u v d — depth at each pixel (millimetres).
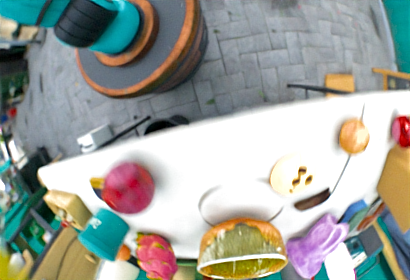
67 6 96
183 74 557
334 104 107
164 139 143
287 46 658
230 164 148
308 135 125
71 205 201
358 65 566
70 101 939
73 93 904
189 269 277
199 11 330
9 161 582
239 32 662
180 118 815
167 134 147
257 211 178
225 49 715
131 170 126
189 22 331
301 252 156
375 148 111
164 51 372
